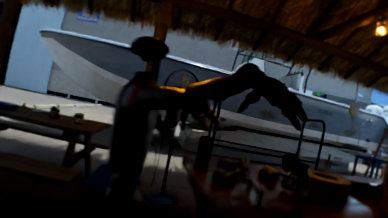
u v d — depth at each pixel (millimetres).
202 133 5409
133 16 3339
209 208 405
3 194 379
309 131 5513
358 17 2331
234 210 397
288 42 3631
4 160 1375
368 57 3544
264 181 647
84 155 2350
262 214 397
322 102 5475
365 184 658
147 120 677
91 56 4781
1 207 352
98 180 1583
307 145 5941
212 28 3560
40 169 1419
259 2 3060
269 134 5748
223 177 556
